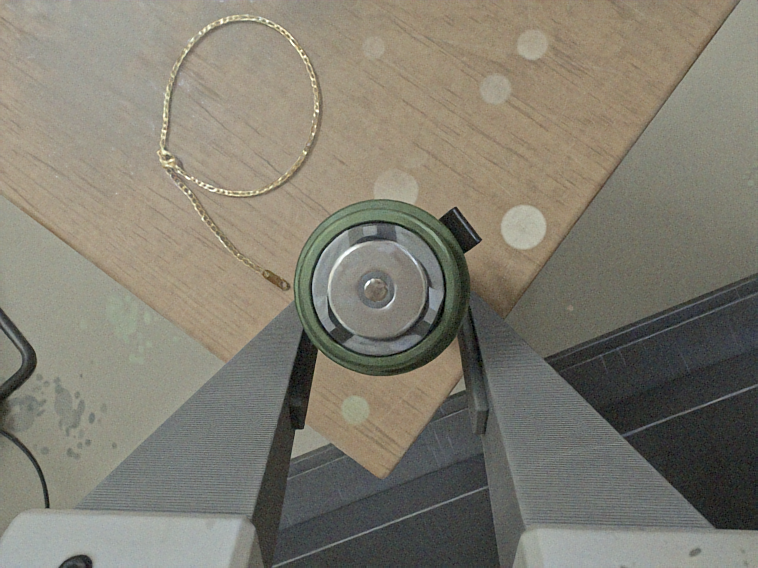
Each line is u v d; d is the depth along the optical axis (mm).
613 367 681
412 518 613
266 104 217
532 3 204
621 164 815
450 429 706
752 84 792
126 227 224
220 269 221
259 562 61
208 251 221
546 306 833
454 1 207
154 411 909
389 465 216
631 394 680
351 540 621
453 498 608
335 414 217
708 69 798
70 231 227
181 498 64
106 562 55
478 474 642
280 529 735
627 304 820
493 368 86
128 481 66
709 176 802
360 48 212
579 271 827
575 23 203
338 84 213
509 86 206
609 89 202
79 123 225
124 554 55
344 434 217
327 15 213
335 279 75
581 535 57
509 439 72
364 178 213
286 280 218
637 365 678
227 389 82
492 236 208
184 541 56
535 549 56
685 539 56
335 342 77
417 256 75
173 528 58
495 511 77
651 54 200
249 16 214
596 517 61
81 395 922
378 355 78
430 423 709
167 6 220
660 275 814
